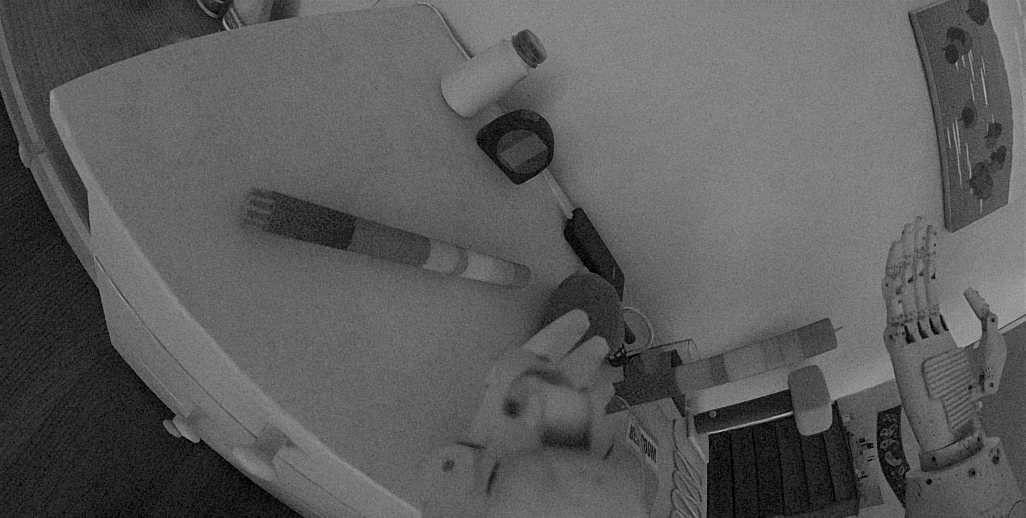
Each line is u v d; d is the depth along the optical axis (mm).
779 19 363
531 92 508
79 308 459
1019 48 206
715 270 586
